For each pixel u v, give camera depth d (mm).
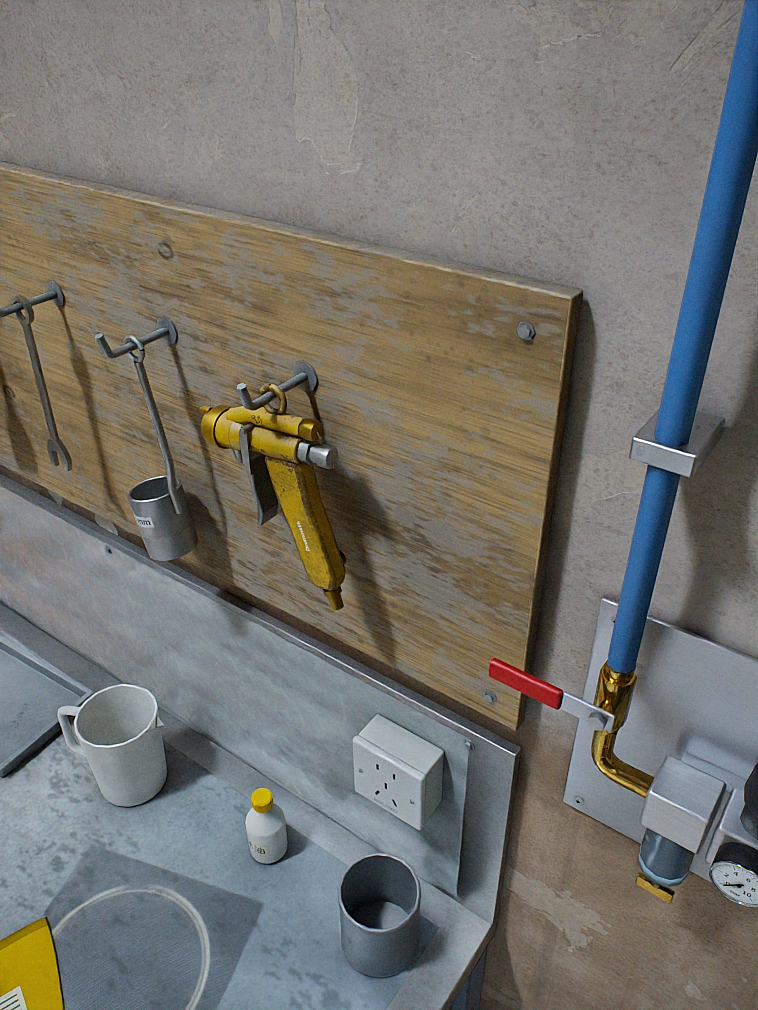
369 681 877
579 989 951
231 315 722
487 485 641
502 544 662
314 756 1026
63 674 1264
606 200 505
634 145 481
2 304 942
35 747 1173
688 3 432
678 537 588
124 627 1177
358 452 710
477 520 665
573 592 671
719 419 519
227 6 600
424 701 846
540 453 597
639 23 449
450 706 841
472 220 565
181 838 1062
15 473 1187
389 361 640
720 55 434
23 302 829
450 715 831
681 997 844
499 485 634
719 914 751
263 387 673
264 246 660
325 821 1081
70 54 718
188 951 944
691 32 437
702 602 602
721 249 425
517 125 516
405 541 728
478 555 683
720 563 578
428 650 782
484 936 956
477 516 663
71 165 788
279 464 694
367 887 966
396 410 660
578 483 617
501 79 508
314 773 1047
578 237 527
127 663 1232
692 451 488
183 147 692
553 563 669
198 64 641
